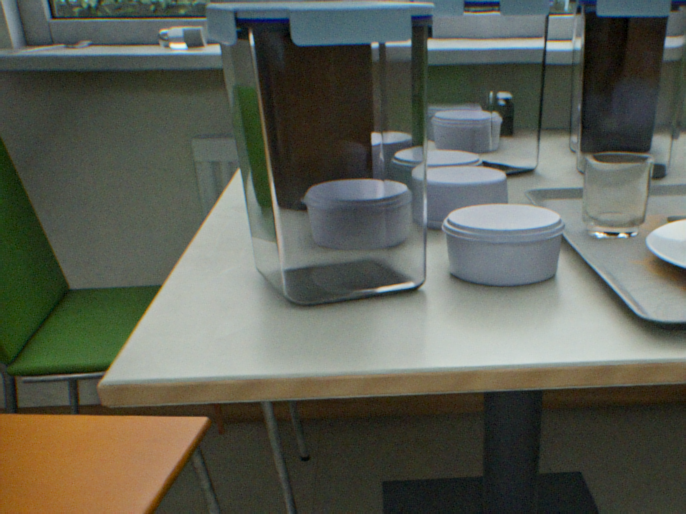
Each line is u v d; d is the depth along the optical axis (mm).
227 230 1047
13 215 1499
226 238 1014
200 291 841
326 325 757
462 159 1141
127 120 1775
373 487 1874
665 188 1184
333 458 1988
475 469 1941
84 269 1925
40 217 1858
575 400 2206
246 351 704
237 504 1815
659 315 760
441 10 1193
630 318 770
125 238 1898
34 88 1728
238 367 675
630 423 2140
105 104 1755
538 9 1212
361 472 1931
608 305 800
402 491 1826
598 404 2219
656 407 2219
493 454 1385
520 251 828
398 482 1859
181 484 1888
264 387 665
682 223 969
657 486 1873
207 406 2119
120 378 657
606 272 862
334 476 1916
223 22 700
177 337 733
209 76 1746
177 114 1777
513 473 1391
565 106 1840
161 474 1054
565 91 1824
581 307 796
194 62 1578
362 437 2079
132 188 1845
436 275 884
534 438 1374
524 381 683
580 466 1951
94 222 1874
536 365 680
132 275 1942
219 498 1836
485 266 839
